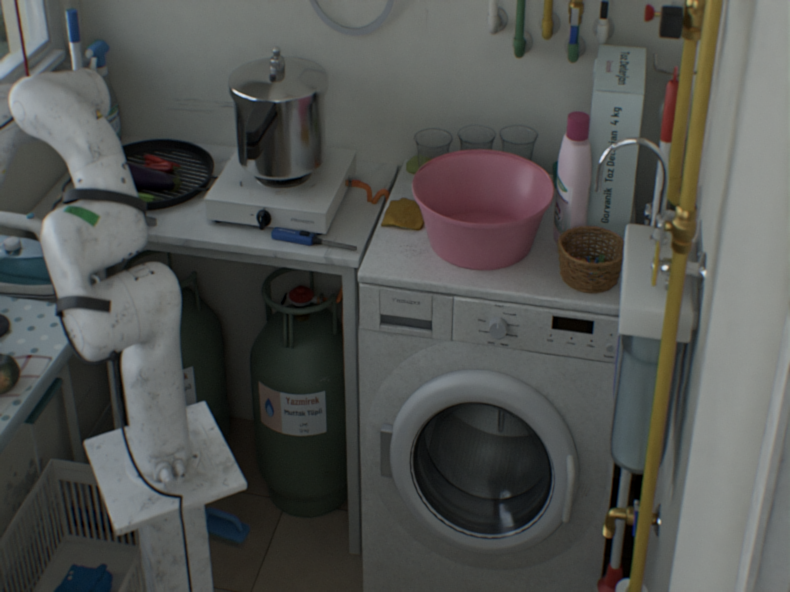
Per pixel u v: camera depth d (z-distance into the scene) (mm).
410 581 2766
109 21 2898
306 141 2589
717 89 1808
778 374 1548
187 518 1829
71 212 1599
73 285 1582
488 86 2746
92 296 1592
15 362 2011
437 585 2752
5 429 1930
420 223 2541
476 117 2791
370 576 2789
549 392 2414
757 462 1651
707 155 1875
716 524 1719
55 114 1605
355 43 2773
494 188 2567
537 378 2404
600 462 2468
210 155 2887
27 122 1626
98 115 1634
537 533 2547
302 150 2592
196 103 2951
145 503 1740
